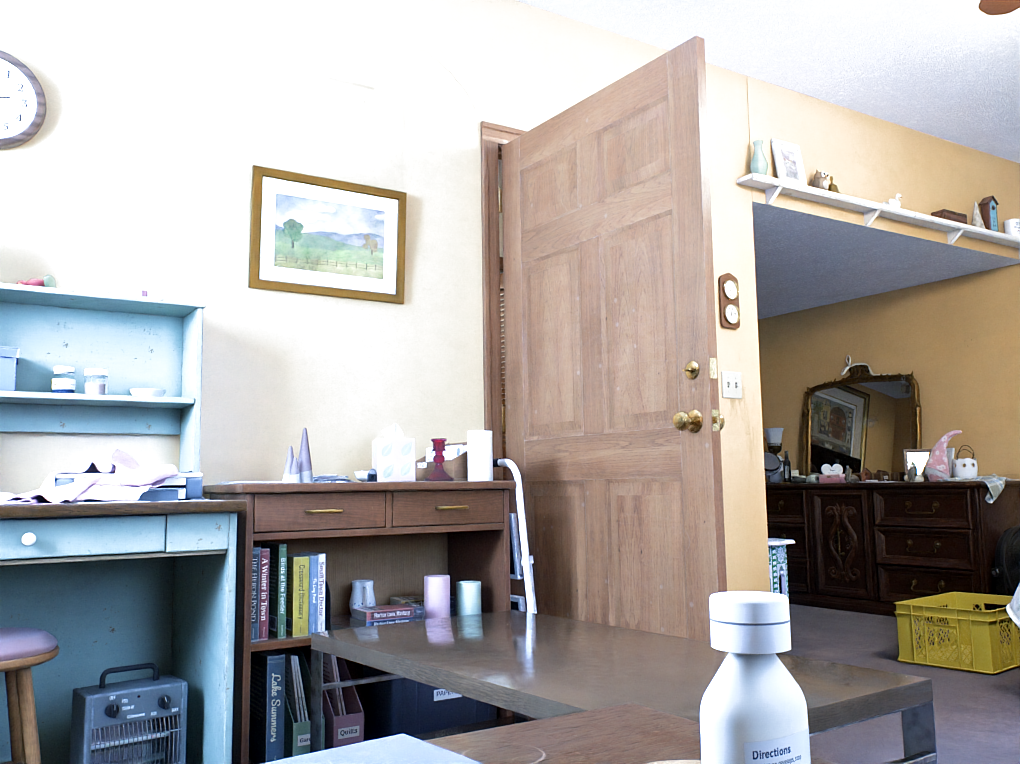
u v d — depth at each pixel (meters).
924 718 1.567
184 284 2.685
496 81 3.373
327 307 2.919
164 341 2.600
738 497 3.825
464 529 2.640
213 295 2.727
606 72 3.672
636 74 2.743
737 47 3.864
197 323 2.497
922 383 5.779
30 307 2.426
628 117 2.770
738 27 3.696
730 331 3.903
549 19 3.540
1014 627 3.849
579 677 1.607
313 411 2.857
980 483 4.935
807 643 4.476
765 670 0.367
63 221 2.527
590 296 2.869
